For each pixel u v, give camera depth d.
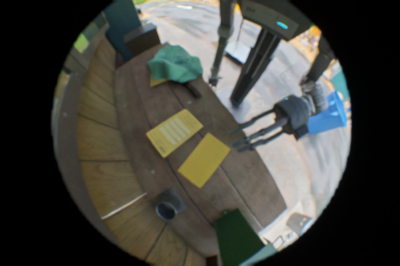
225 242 0.125
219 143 0.308
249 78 0.679
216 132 0.322
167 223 0.231
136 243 0.085
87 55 0.120
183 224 0.230
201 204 0.254
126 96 0.375
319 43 0.109
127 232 0.095
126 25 0.430
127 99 0.370
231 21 0.349
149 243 0.110
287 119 0.175
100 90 0.276
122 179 0.209
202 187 0.272
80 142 0.125
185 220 0.235
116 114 0.347
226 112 0.342
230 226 0.178
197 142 0.314
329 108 0.668
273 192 0.252
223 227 0.186
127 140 0.317
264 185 0.263
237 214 0.214
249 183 0.270
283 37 0.199
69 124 0.063
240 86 0.822
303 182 0.954
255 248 0.072
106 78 0.345
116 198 0.147
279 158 1.117
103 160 0.180
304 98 0.167
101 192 0.118
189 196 0.269
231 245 0.109
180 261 0.102
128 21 0.409
